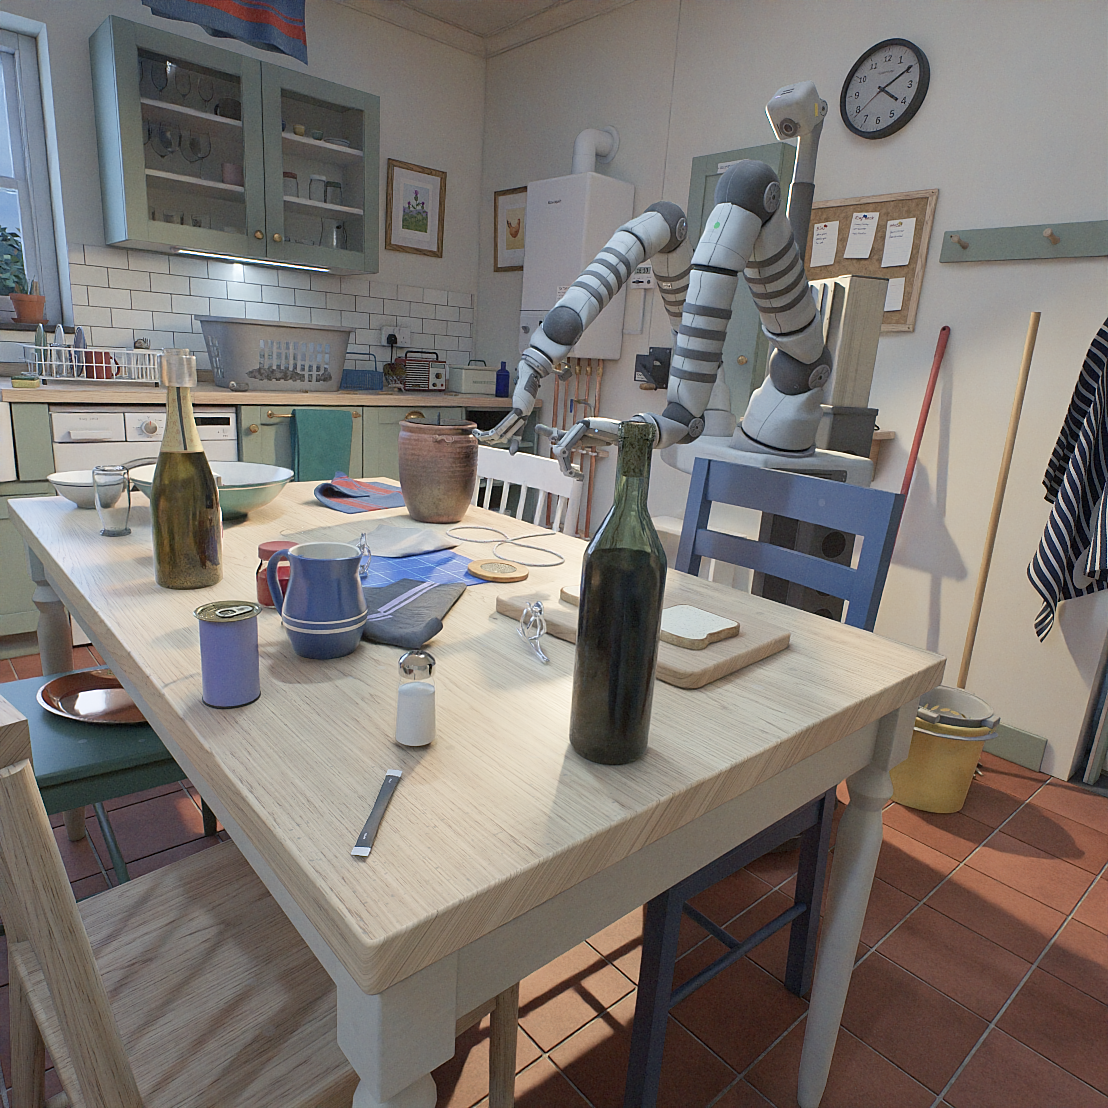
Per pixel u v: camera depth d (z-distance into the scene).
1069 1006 1.438
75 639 2.696
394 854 0.542
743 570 3.037
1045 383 2.182
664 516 3.199
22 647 2.618
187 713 0.721
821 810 1.289
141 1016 0.762
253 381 2.983
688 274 1.708
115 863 1.340
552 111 3.516
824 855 1.332
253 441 2.908
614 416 3.460
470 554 1.352
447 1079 1.209
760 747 0.732
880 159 2.448
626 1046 1.289
